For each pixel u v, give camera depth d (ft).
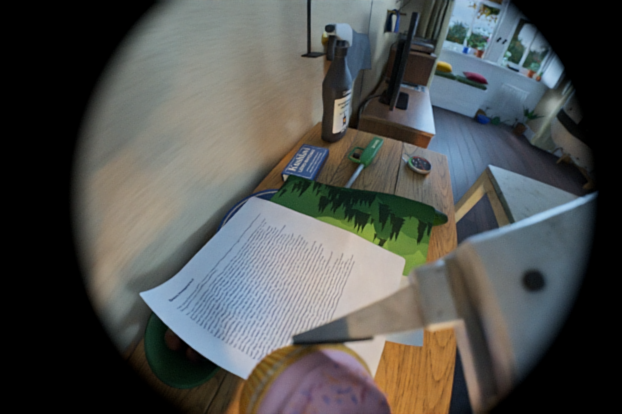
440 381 0.528
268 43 0.841
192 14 0.442
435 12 4.904
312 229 0.872
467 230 3.461
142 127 0.458
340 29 0.915
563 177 5.266
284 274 0.732
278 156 1.373
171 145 0.580
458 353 1.473
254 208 0.931
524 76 6.125
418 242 0.875
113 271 0.450
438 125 6.655
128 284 0.510
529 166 5.422
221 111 0.750
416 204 0.933
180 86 0.530
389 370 0.566
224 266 0.681
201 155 0.729
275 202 0.969
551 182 4.924
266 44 0.832
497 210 1.164
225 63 0.665
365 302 0.731
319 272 0.763
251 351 0.510
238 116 0.861
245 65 0.770
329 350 0.213
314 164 1.207
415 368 0.567
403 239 0.870
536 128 6.629
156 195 0.575
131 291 0.523
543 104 6.223
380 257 0.835
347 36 1.012
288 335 0.599
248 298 0.618
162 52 0.420
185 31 0.453
